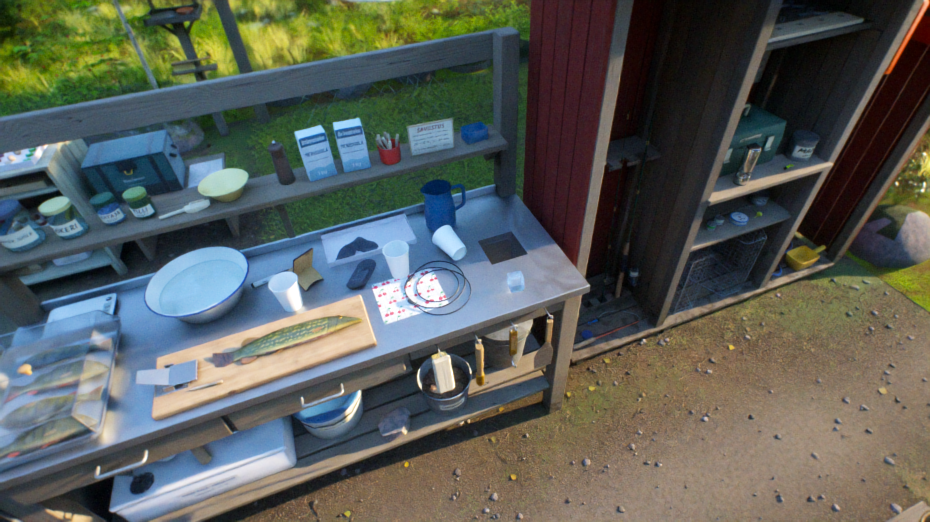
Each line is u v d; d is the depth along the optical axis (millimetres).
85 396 1254
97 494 1712
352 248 1748
